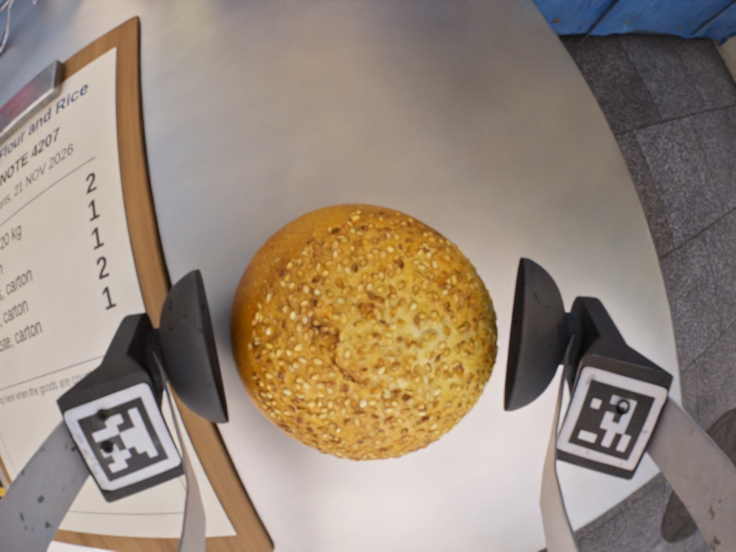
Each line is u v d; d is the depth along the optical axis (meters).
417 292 0.082
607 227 0.117
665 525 0.847
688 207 0.864
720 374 0.859
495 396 0.116
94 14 0.118
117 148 0.112
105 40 0.113
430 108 0.117
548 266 0.117
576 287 0.117
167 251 0.116
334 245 0.085
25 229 0.111
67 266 0.111
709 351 0.859
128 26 0.113
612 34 0.871
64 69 0.113
